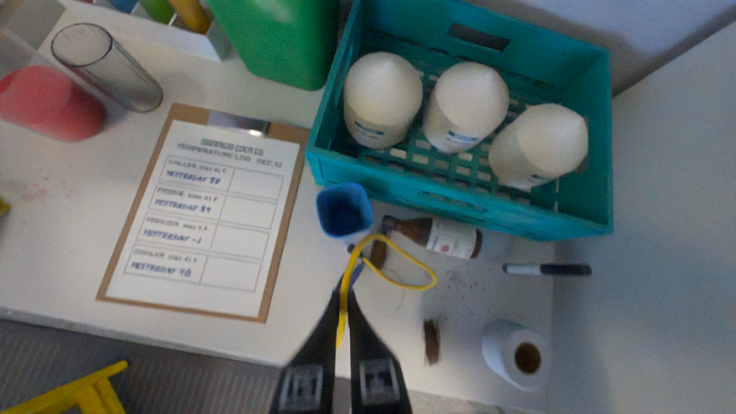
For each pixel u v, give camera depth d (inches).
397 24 15.96
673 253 12.27
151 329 12.65
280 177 15.05
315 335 4.45
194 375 37.68
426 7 14.58
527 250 16.36
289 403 3.16
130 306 12.74
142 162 14.36
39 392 34.74
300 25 11.64
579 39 14.64
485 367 14.41
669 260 12.36
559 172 13.62
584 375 15.01
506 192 16.80
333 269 14.48
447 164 16.96
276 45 13.22
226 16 12.07
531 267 13.35
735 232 10.39
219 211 14.16
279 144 15.50
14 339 35.65
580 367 15.36
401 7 14.89
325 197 12.23
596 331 14.97
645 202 14.06
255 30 12.53
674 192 12.84
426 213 15.99
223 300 13.21
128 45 15.80
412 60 18.13
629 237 14.45
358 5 13.00
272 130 15.67
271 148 15.37
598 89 14.60
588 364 14.94
